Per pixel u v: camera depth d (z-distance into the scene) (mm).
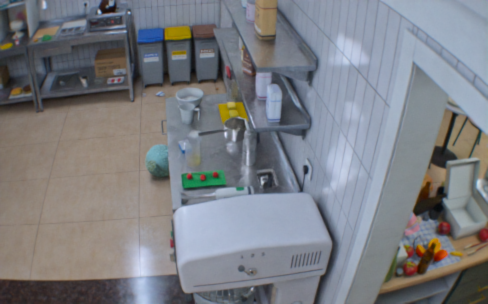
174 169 2561
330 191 1955
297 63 1955
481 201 2236
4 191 3629
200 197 2325
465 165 2165
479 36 825
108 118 4688
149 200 3647
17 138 4344
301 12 2109
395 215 1508
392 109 1287
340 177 1818
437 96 1217
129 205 3586
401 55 1188
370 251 1609
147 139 4374
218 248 1762
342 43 1649
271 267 1860
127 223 3415
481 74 844
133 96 4953
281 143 2793
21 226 3288
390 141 1321
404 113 1236
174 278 2992
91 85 4862
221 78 5495
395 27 1218
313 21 1950
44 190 3681
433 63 1025
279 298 2084
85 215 3459
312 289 2085
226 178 2507
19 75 5132
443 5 947
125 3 4734
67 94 4743
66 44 4379
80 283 2884
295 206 1978
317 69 1978
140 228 3378
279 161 2648
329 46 1792
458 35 910
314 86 2046
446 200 2193
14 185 3709
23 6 4529
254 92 2384
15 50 4250
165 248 3221
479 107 852
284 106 2269
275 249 1789
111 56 4954
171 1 5019
